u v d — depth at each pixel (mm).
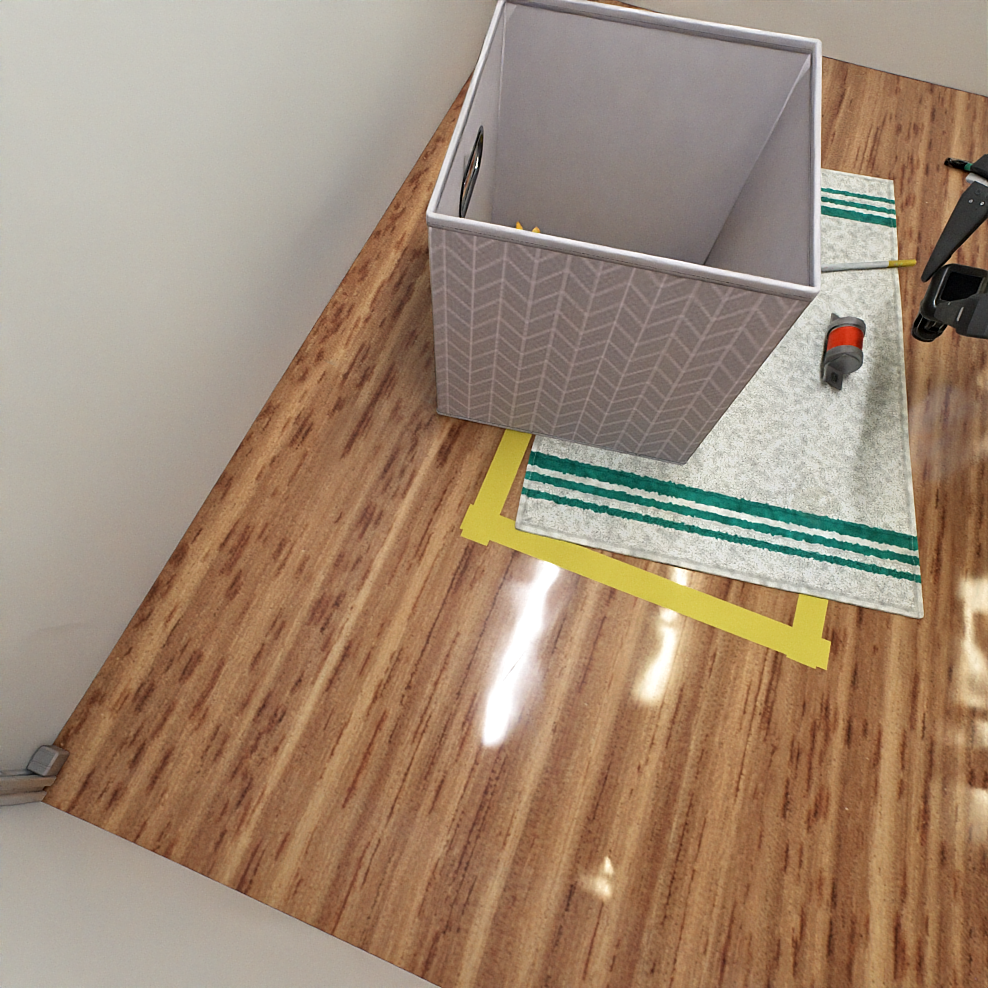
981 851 526
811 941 495
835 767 546
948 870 519
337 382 679
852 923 501
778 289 411
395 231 769
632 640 582
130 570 542
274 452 643
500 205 725
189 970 345
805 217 452
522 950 483
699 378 514
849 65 936
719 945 490
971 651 592
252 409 643
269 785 521
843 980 486
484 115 543
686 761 542
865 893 509
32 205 342
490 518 624
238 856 500
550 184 684
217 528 608
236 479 629
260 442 646
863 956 493
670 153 622
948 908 508
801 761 546
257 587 586
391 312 720
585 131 620
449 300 493
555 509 626
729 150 607
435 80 785
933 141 876
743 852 516
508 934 487
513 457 652
